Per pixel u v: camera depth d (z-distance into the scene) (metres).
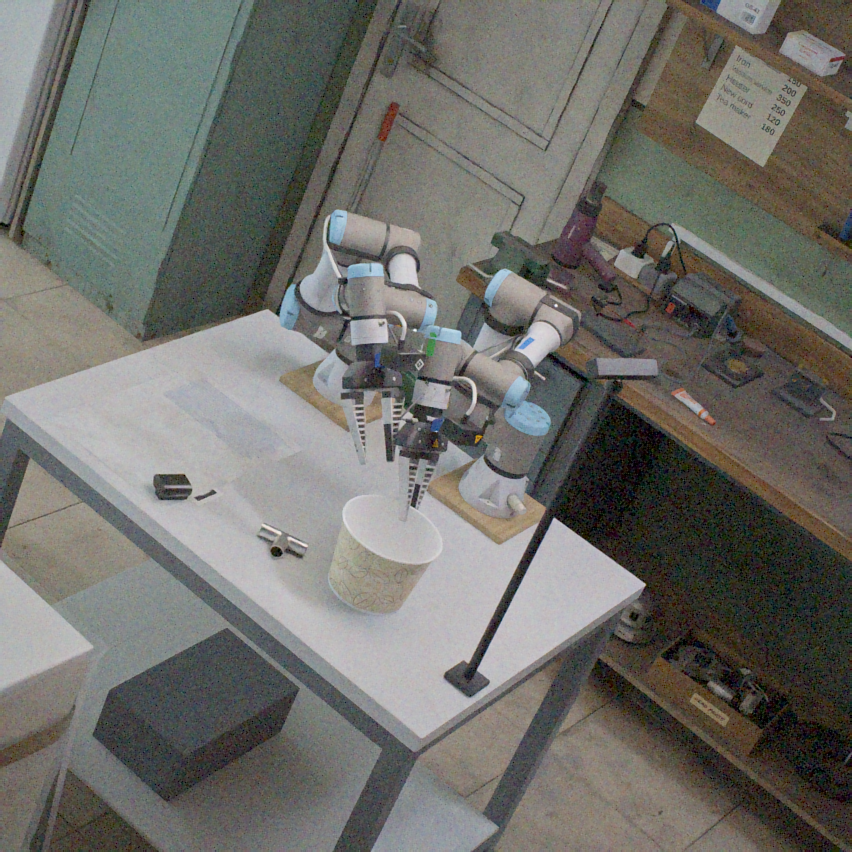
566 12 4.951
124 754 3.746
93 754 3.749
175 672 3.836
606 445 4.842
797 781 4.541
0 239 5.801
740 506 4.962
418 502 3.390
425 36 5.237
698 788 4.692
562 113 5.018
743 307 4.814
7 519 3.638
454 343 3.344
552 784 4.519
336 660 3.176
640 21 4.809
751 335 4.816
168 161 5.329
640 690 4.954
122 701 3.715
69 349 5.411
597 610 3.558
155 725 3.687
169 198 5.351
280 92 5.358
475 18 5.128
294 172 5.661
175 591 4.262
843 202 4.592
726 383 4.550
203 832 3.672
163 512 3.361
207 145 5.245
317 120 5.577
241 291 5.831
